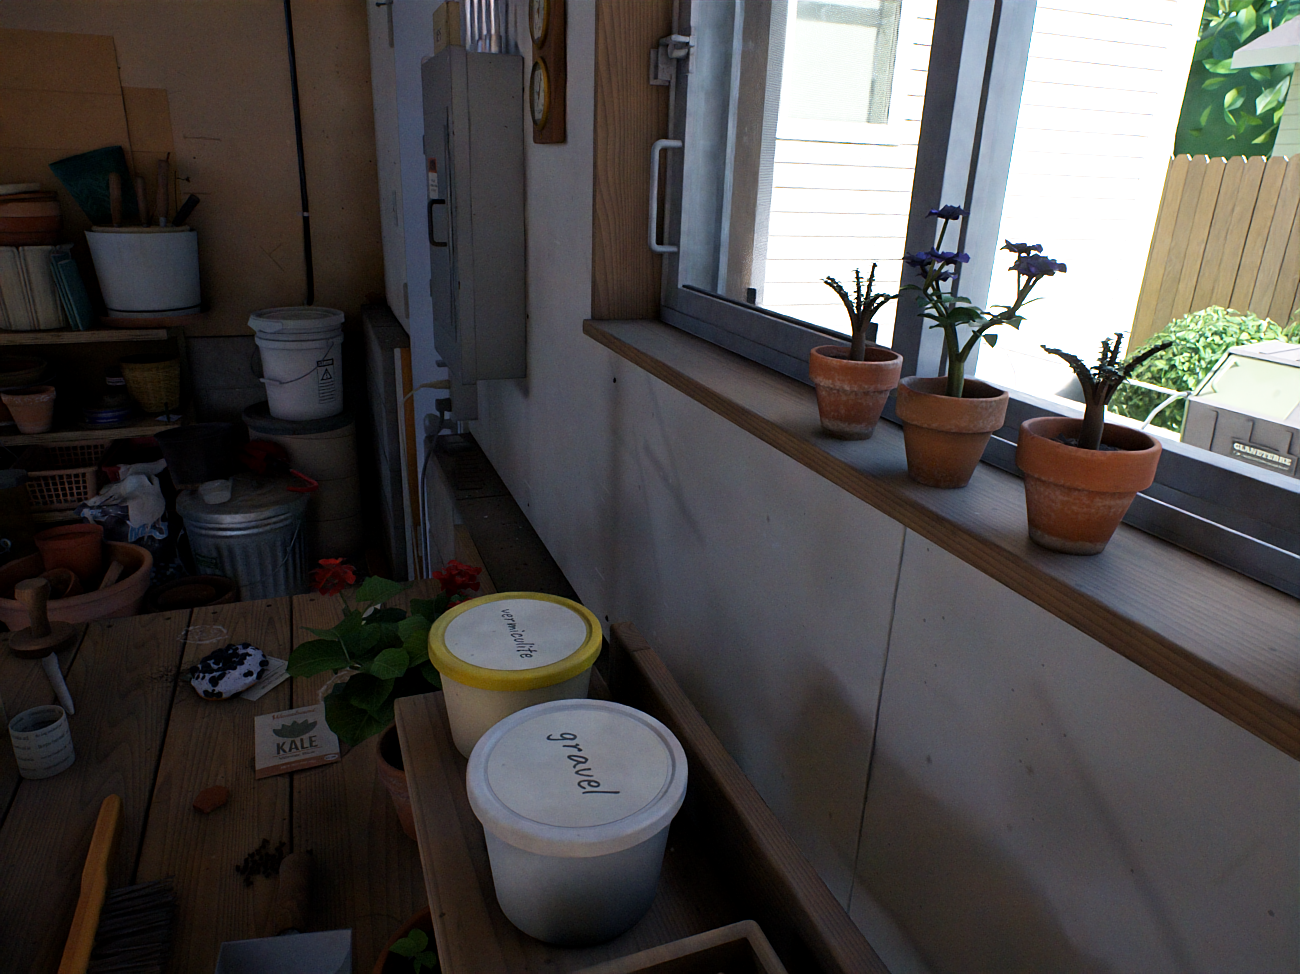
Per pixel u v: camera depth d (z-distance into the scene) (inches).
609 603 40.76
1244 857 12.61
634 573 37.00
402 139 95.57
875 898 21.80
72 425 116.78
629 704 22.86
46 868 30.06
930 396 18.24
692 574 31.06
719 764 18.35
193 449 111.64
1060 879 15.97
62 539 106.59
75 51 114.88
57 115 116.25
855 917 22.78
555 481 48.17
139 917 27.54
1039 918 16.56
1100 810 14.97
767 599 25.85
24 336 108.80
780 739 25.88
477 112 46.40
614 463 38.19
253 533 109.89
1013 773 16.86
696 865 18.25
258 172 127.42
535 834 14.85
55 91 115.43
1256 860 12.45
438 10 56.60
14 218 105.50
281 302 134.29
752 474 26.03
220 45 120.71
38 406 111.58
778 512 24.74
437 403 68.38
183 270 115.90
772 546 25.26
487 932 16.46
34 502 115.77
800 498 23.53
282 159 127.99
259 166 127.22
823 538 22.62
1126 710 14.29
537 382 49.99
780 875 15.57
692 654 31.74
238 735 37.37
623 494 37.42
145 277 112.75
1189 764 13.30
